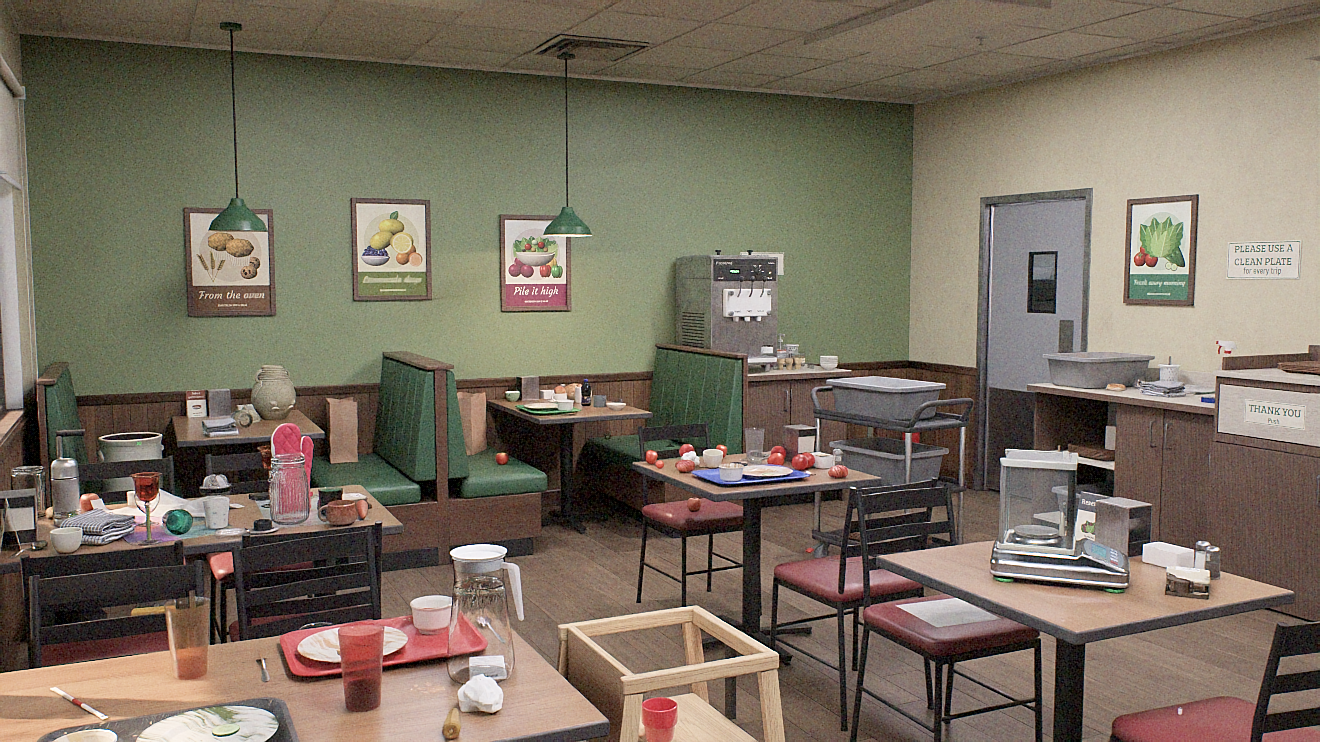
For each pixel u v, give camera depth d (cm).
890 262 841.0
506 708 208.4
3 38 508.7
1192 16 560.9
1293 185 566.5
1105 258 678.3
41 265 601.1
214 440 546.3
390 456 635.4
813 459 461.4
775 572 407.4
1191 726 262.3
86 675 225.7
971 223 785.7
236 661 233.8
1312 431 489.4
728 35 604.6
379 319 680.9
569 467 680.0
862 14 557.3
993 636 332.0
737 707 397.3
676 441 746.9
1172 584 280.5
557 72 714.3
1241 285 595.4
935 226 821.2
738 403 660.7
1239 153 593.4
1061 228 714.6
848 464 578.0
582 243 733.5
